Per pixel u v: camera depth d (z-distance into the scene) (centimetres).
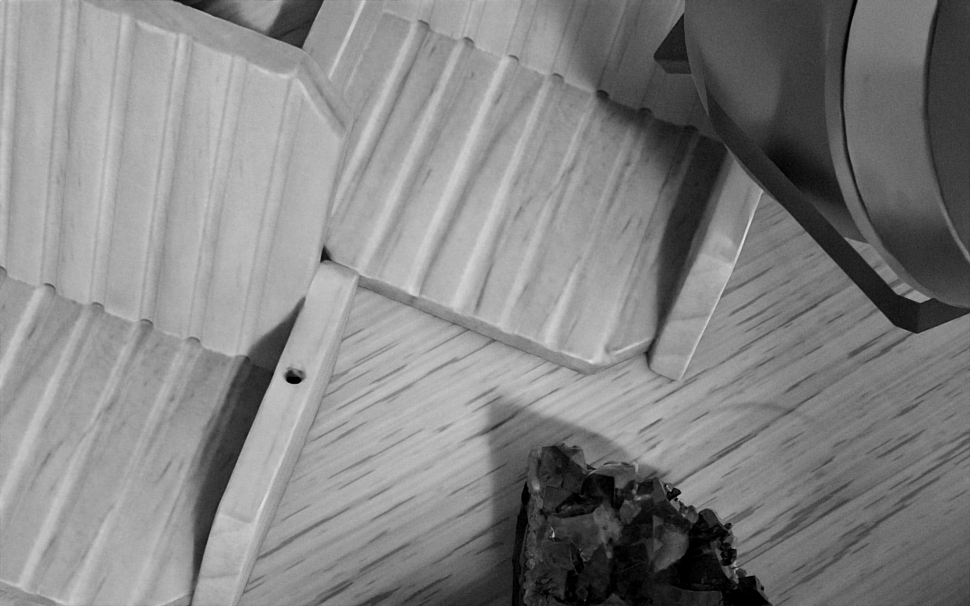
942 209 35.0
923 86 34.4
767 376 51.3
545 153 51.5
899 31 34.8
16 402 47.7
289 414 45.6
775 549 49.9
